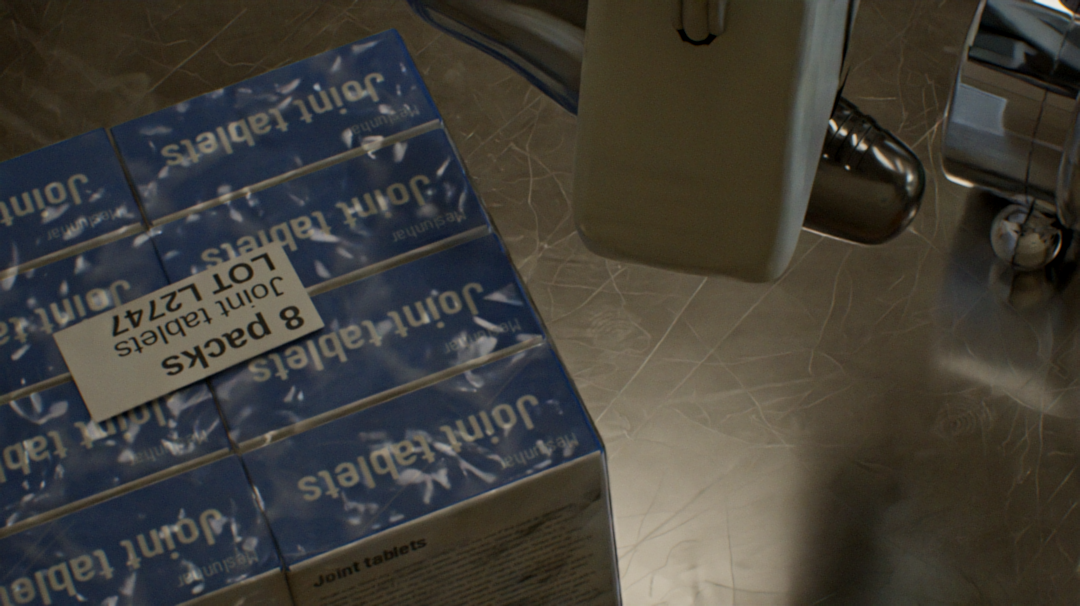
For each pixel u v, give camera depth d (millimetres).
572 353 729
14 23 807
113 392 615
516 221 754
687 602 686
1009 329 723
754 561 691
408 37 792
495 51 593
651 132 471
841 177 570
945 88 768
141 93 788
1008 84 693
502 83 781
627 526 699
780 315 730
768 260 480
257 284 628
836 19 497
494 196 759
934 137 759
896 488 699
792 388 718
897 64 774
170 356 619
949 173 719
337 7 801
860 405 713
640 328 732
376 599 607
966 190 748
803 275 737
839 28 506
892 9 785
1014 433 705
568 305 737
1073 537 688
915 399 713
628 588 689
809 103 469
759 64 462
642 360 726
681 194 476
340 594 601
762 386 719
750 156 470
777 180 471
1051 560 684
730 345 726
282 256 632
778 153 468
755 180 472
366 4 800
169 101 786
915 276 734
